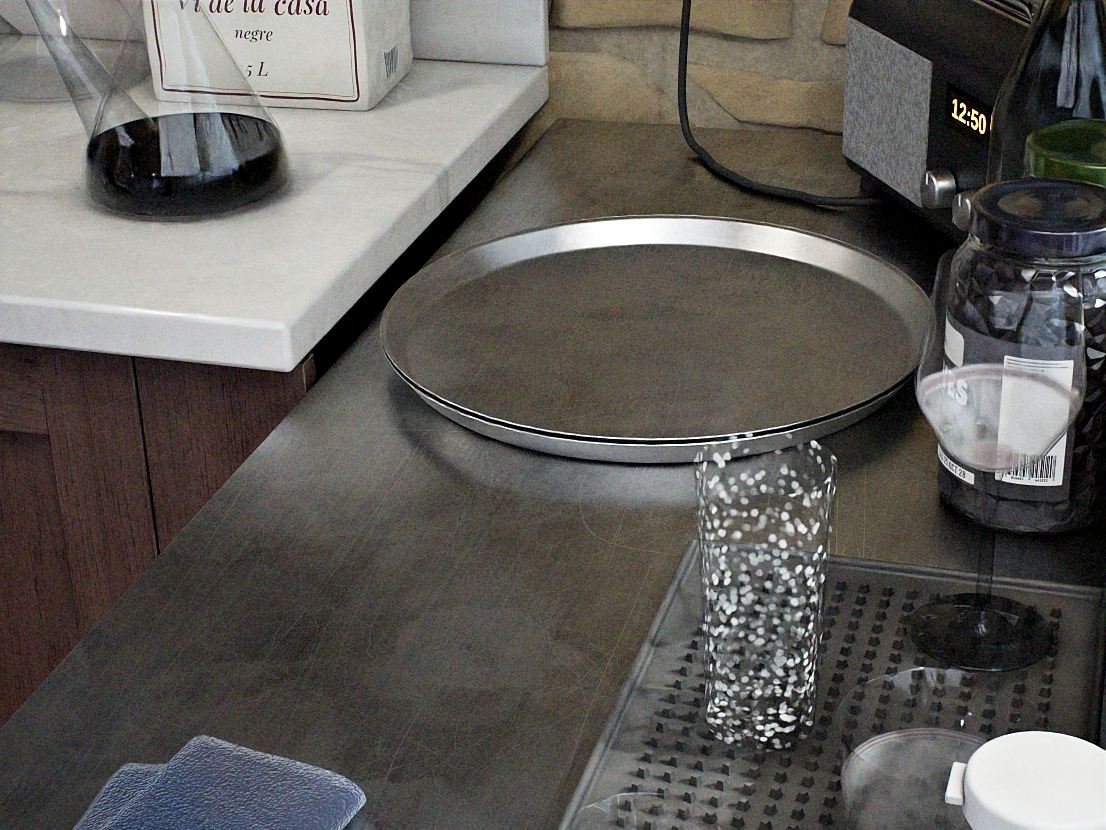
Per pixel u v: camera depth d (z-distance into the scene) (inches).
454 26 68.18
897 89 57.60
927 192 55.71
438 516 44.45
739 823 34.21
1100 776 19.09
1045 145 44.61
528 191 62.85
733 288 54.89
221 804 34.23
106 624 40.83
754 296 54.36
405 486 45.73
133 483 53.56
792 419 47.70
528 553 42.90
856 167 61.34
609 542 43.22
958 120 54.61
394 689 38.45
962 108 54.29
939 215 56.61
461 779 35.87
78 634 56.87
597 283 55.47
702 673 38.44
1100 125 45.71
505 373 50.43
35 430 53.72
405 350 51.81
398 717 37.62
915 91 56.59
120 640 40.28
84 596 55.77
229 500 45.37
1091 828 18.48
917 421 47.95
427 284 54.62
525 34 67.58
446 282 55.23
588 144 66.72
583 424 47.77
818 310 53.40
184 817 34.02
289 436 48.15
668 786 35.33
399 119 63.33
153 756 36.75
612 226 57.89
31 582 56.52
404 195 57.15
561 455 46.72
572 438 46.02
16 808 35.50
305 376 50.59
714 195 62.08
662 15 66.97
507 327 52.96
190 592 41.85
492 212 61.29
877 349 51.10
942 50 55.21
